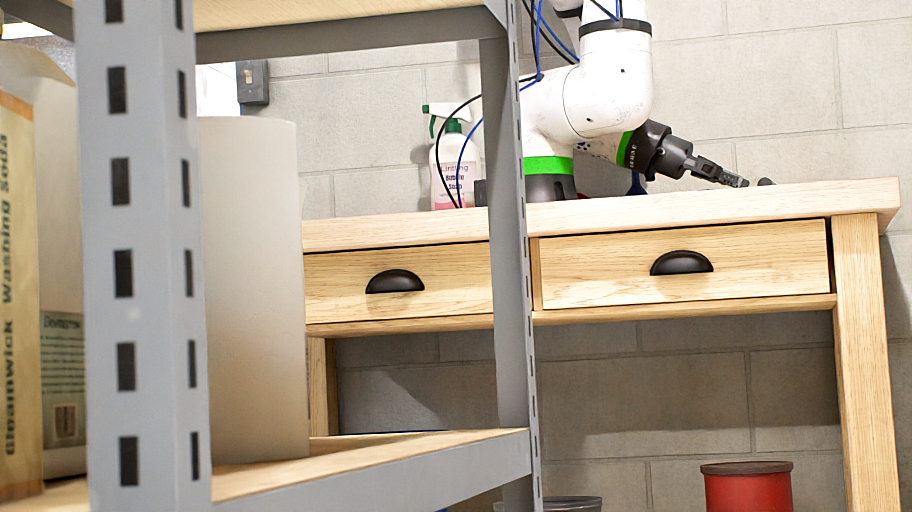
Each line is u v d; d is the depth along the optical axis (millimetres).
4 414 755
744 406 3024
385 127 3209
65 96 961
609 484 3065
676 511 3036
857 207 2479
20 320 786
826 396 2995
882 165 3006
